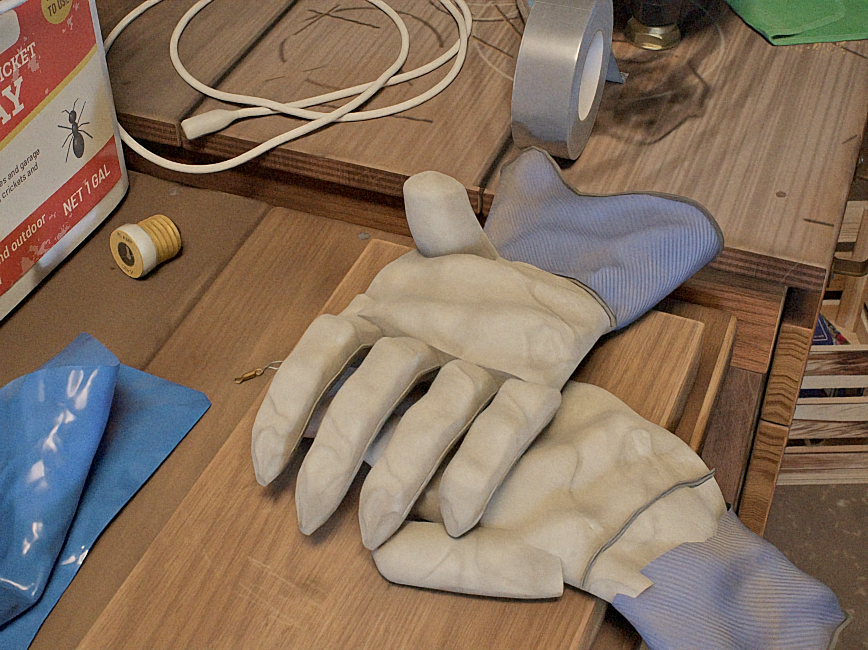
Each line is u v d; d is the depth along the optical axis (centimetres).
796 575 57.4
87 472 61.0
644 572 52.8
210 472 59.6
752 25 88.0
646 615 52.1
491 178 76.0
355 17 89.9
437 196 57.9
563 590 54.7
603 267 64.9
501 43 87.3
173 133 80.9
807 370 168.6
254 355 70.9
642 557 53.6
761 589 56.0
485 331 56.9
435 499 55.3
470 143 78.6
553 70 70.8
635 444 56.2
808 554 174.1
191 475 64.5
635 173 76.3
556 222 67.9
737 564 55.3
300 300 74.2
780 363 78.3
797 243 71.5
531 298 58.1
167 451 65.2
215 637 53.0
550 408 55.2
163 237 75.0
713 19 89.7
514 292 58.1
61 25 69.8
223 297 74.4
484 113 81.0
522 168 70.1
